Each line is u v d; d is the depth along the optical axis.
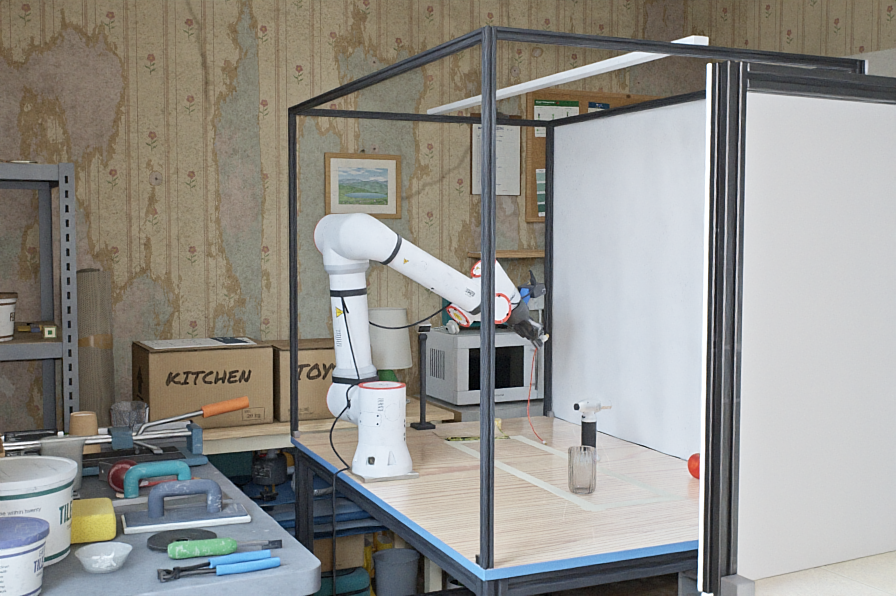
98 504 1.969
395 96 3.951
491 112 1.788
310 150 3.816
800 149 1.271
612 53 4.370
